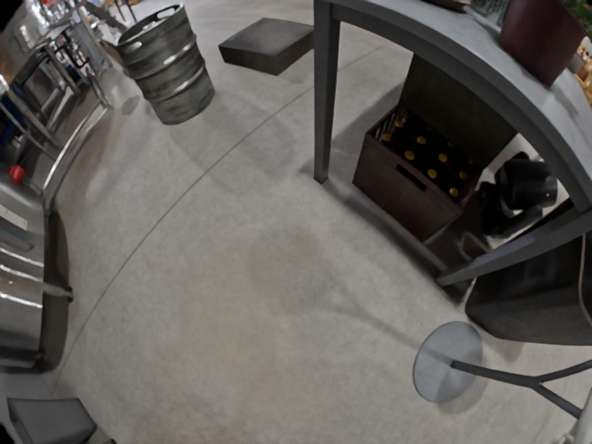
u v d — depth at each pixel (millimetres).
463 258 859
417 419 662
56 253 913
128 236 930
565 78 241
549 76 172
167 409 689
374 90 1149
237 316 823
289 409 709
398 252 879
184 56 805
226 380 746
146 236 928
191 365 761
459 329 756
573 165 163
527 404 577
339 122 1074
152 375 737
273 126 1076
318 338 794
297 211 940
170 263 888
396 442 633
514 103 202
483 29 237
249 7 1648
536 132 216
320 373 753
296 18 1484
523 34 155
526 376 319
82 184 1052
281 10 1567
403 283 842
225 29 1482
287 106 1116
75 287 850
